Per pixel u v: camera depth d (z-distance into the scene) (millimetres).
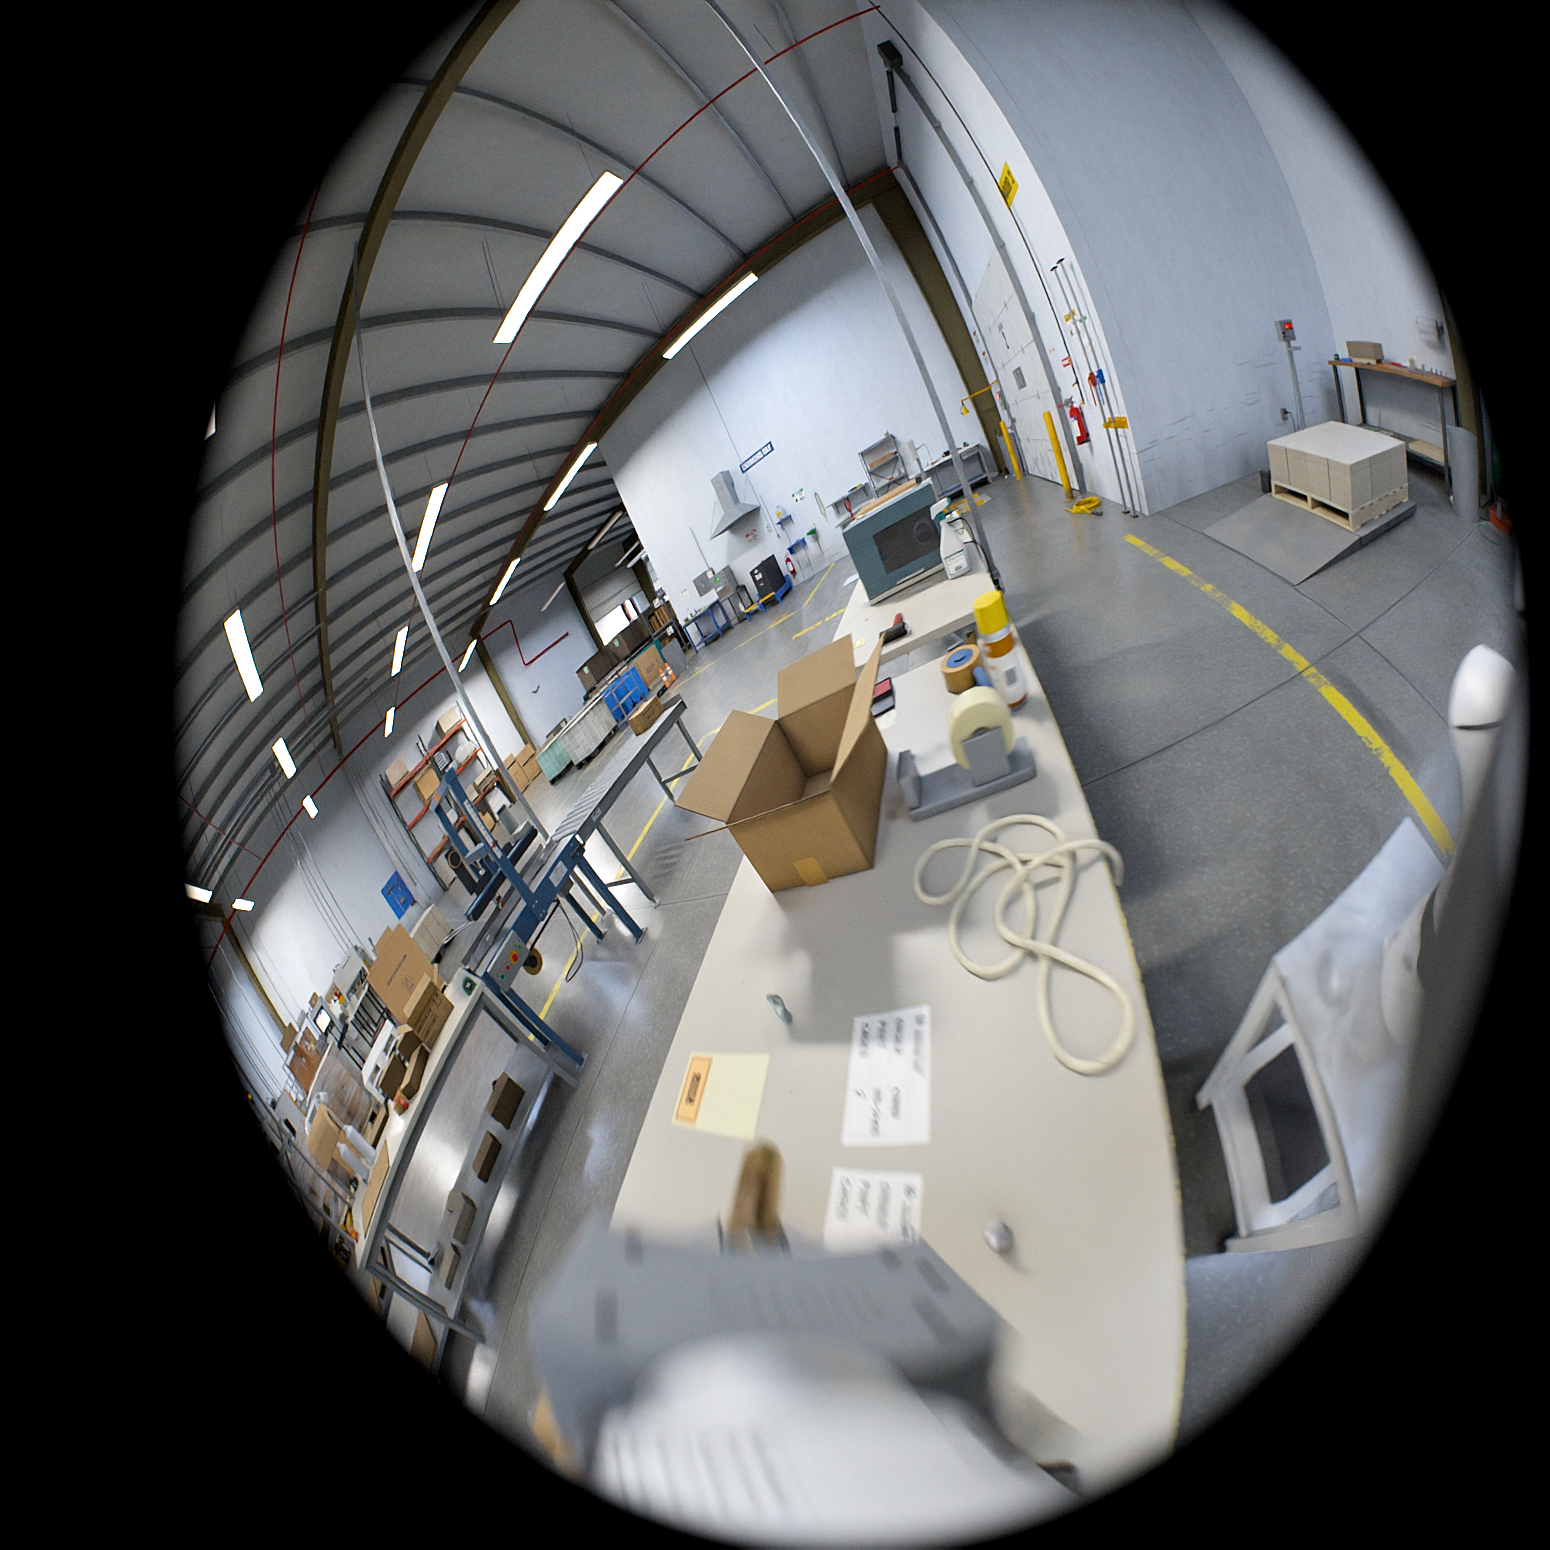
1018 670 777
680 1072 525
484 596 13161
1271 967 311
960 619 1316
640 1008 1895
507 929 1607
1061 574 3244
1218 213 1480
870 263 7242
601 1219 67
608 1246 57
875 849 725
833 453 9445
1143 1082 255
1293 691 1119
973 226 4033
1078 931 421
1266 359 2007
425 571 7513
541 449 8705
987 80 1574
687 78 2074
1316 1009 210
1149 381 2636
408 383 2925
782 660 5766
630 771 2790
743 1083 474
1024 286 3659
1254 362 2093
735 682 6315
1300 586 1403
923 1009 457
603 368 7865
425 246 1484
